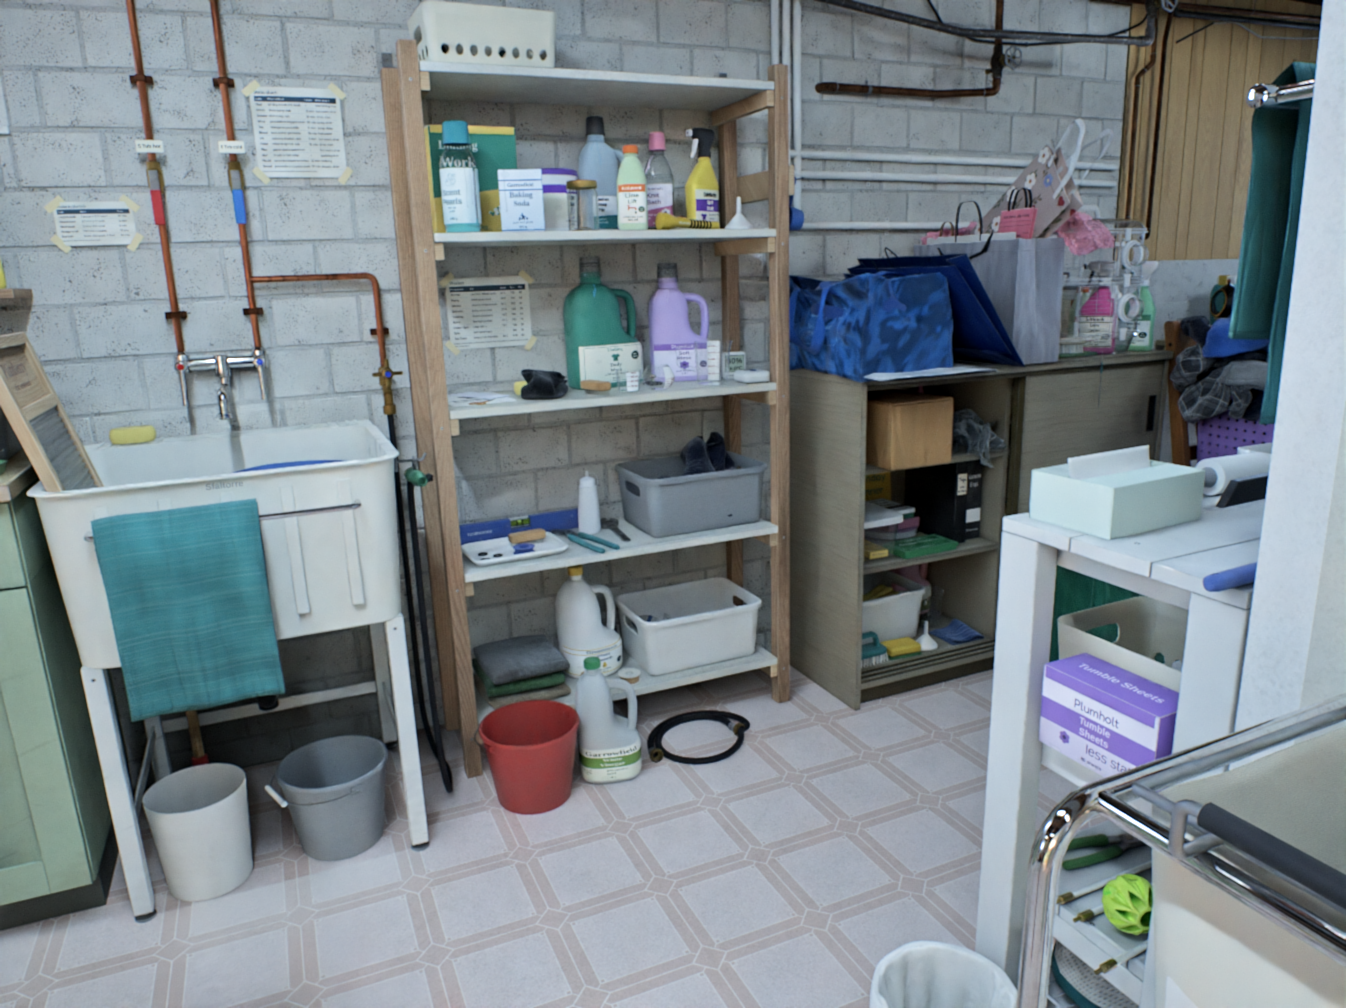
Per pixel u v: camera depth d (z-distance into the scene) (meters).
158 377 2.033
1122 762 1.085
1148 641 1.354
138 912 1.722
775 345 2.314
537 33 1.978
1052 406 2.560
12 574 1.541
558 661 2.298
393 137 2.088
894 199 2.720
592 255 2.383
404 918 1.727
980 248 2.486
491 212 2.104
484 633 2.479
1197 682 0.971
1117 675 1.139
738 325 2.550
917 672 2.556
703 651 2.459
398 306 2.212
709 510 2.374
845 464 2.383
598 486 2.526
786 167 2.216
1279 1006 0.492
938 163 2.757
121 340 1.988
